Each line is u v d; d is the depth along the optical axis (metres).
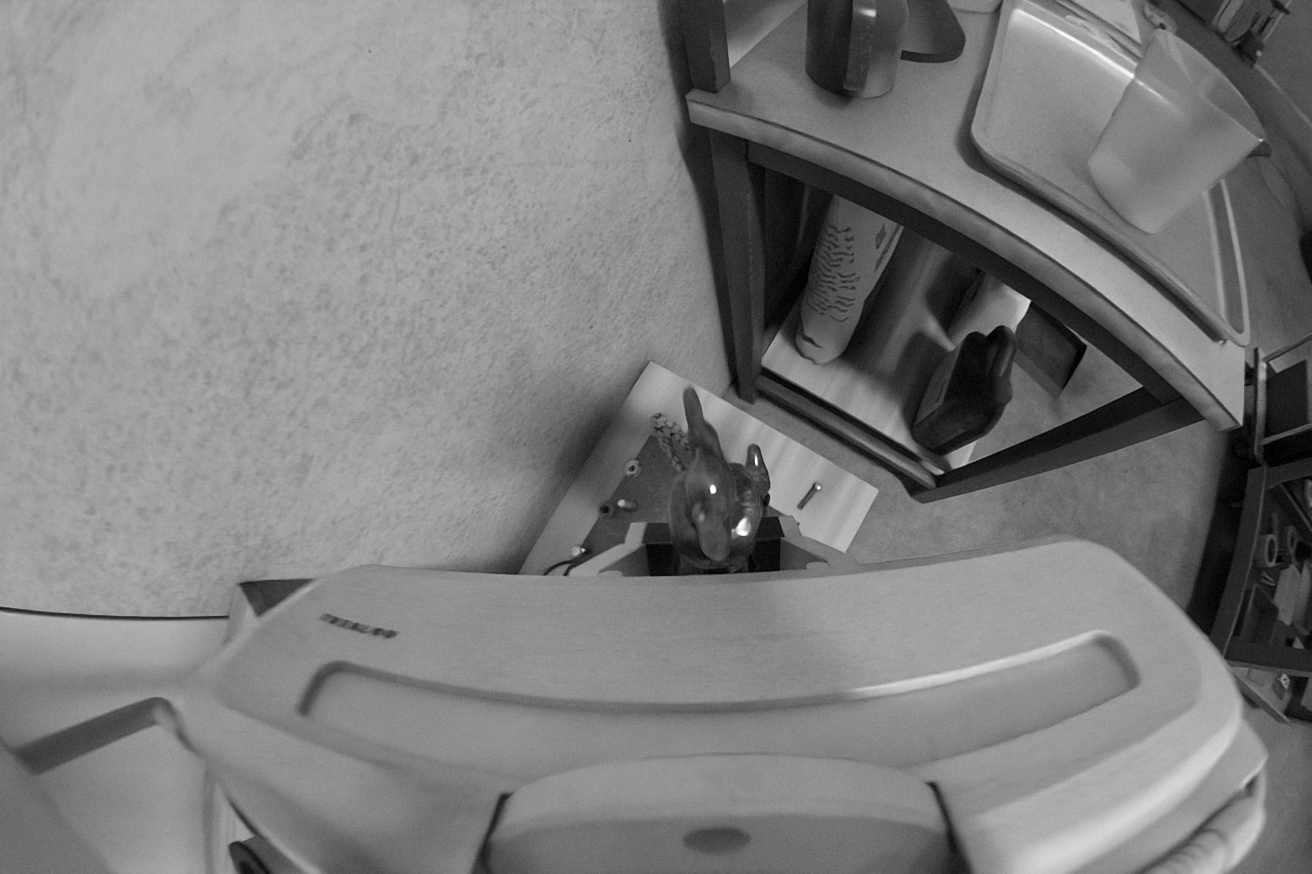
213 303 0.134
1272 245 0.941
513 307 0.346
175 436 0.136
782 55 0.324
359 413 0.256
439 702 0.061
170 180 0.086
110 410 0.095
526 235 0.314
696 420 0.081
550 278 0.367
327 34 0.110
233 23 0.068
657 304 0.576
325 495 0.254
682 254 0.559
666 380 0.589
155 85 0.055
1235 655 0.529
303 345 0.195
